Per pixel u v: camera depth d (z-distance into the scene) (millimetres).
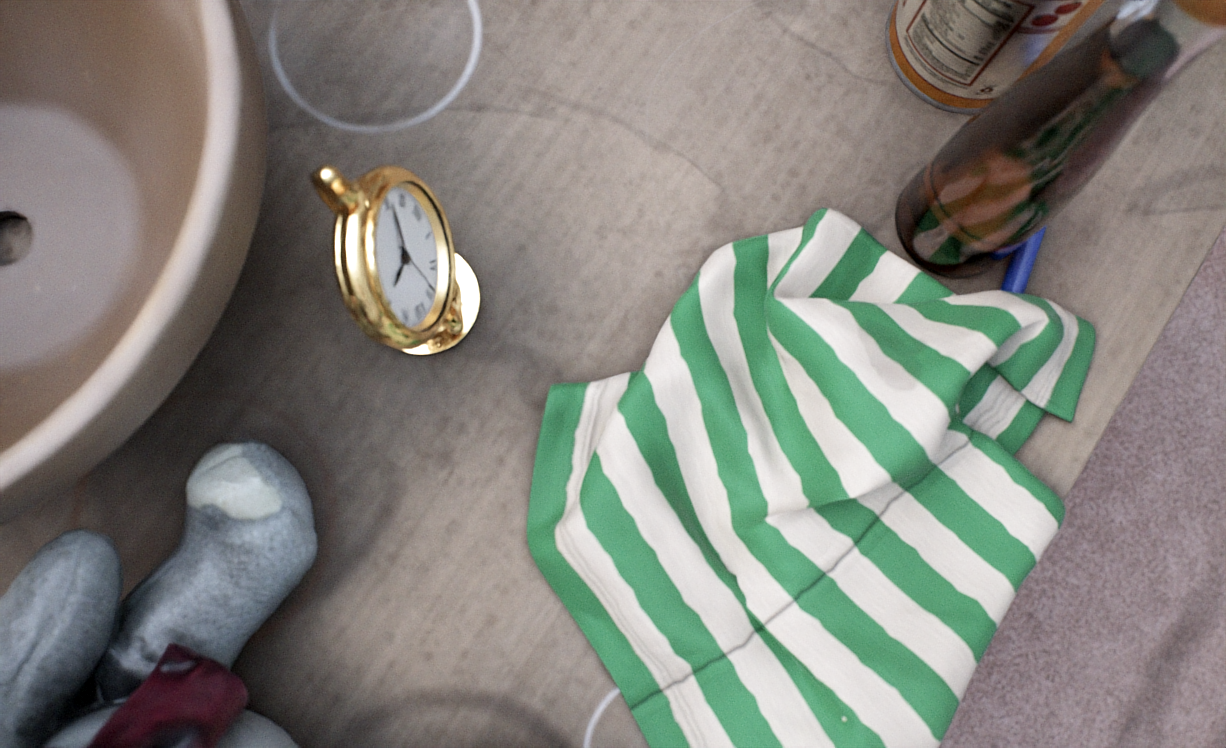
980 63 419
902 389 393
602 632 417
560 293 445
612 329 443
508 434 434
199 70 375
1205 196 456
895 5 463
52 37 426
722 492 424
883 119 461
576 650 419
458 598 422
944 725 389
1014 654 1250
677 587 406
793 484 413
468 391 437
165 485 429
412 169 454
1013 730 1235
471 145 456
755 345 438
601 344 441
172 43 389
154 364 315
